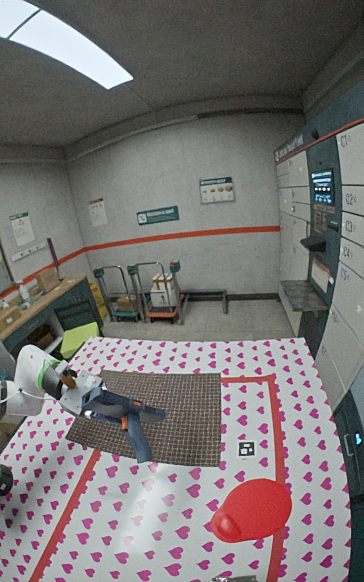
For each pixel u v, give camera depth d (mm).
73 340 1827
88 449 534
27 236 2082
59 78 846
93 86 1142
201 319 2645
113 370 924
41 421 635
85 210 2906
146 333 2555
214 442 527
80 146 2426
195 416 638
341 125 519
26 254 2070
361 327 661
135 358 995
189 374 839
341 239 837
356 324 709
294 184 1451
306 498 253
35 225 2200
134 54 818
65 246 2779
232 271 2747
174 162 2285
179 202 2515
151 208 2646
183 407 684
